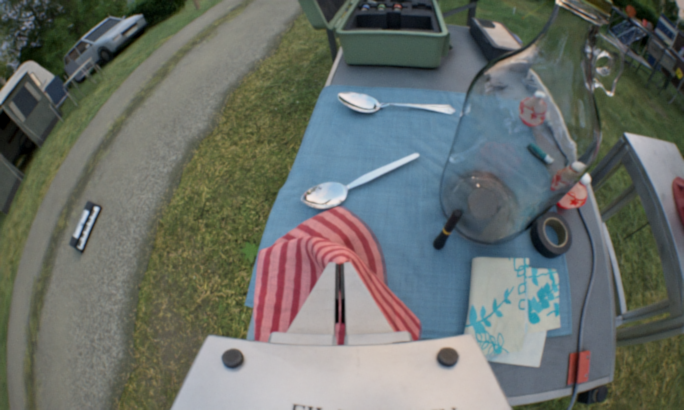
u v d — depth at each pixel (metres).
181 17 4.646
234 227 1.036
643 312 0.351
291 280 0.263
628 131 0.988
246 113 1.438
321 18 0.394
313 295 0.110
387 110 0.402
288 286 0.262
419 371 0.052
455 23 1.851
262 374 0.051
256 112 1.436
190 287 0.916
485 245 0.266
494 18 1.905
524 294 0.222
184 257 0.994
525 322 0.210
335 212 0.299
